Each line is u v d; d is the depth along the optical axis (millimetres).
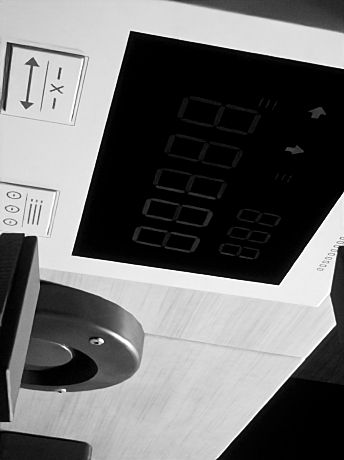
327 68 181
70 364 484
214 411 564
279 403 2420
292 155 206
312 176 212
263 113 194
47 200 226
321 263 246
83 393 555
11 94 192
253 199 221
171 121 198
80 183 220
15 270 146
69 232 239
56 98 193
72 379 491
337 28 172
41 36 178
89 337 445
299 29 172
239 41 176
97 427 604
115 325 447
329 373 2776
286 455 2351
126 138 204
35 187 221
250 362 498
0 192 224
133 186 220
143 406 566
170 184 218
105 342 449
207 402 552
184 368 512
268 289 260
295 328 460
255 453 2338
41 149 209
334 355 2666
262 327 462
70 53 181
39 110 196
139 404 563
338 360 2693
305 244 238
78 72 185
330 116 193
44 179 219
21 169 216
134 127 200
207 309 450
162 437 610
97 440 626
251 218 229
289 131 199
